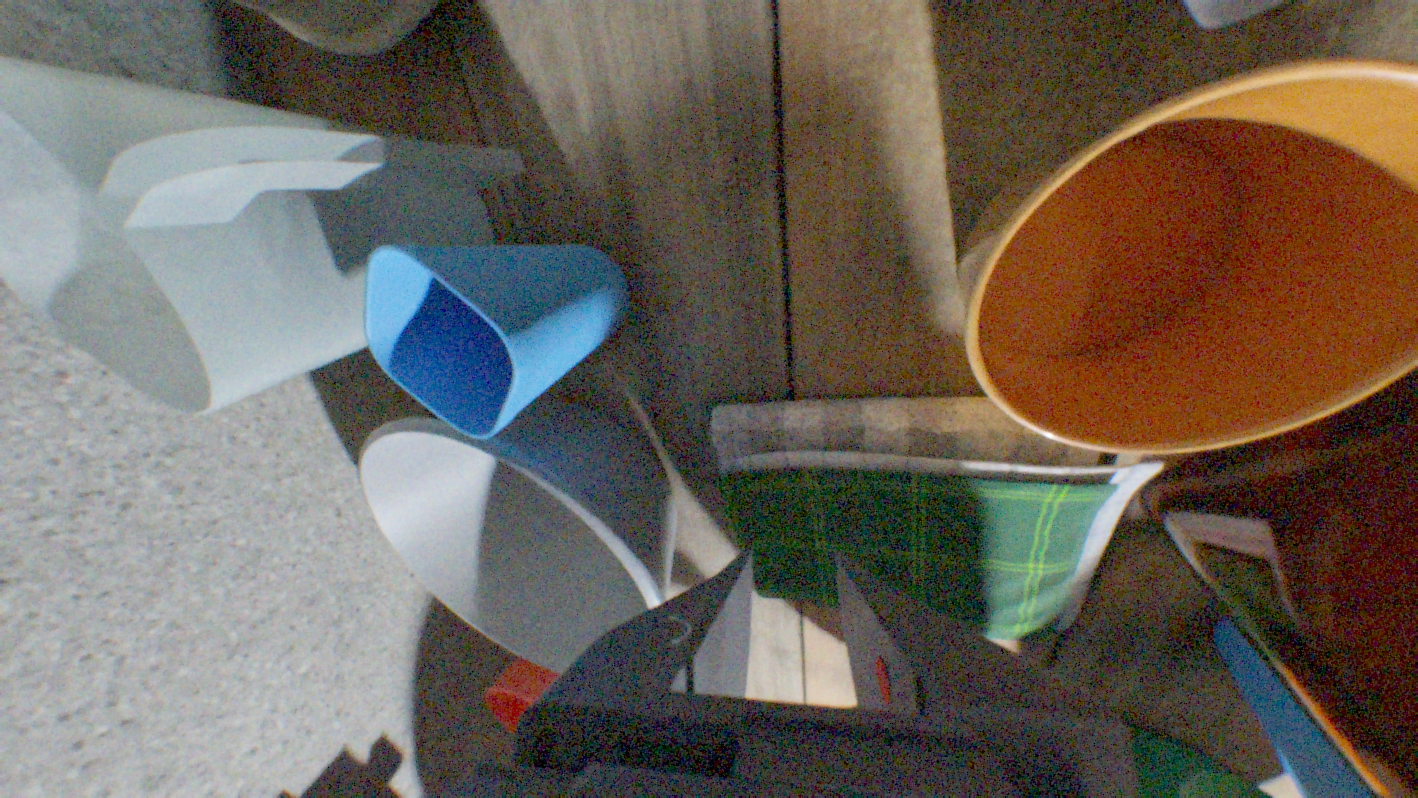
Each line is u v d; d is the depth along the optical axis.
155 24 0.202
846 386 0.201
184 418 0.217
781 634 0.323
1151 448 0.110
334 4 0.151
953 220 0.154
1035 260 0.144
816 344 0.196
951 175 0.147
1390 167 0.085
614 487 0.210
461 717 0.381
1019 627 0.211
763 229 0.178
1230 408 0.108
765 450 0.212
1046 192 0.092
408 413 0.324
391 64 0.201
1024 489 0.165
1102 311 0.145
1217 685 0.211
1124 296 0.141
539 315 0.144
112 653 0.199
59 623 0.185
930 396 0.189
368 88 0.211
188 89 0.213
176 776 0.220
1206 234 0.126
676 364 0.229
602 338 0.203
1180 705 0.225
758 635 0.335
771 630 0.325
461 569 0.306
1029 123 0.134
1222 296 0.126
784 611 0.307
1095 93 0.126
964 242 0.156
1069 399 0.133
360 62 0.206
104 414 0.194
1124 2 0.115
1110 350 0.148
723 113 0.162
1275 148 0.102
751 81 0.154
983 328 0.160
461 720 0.382
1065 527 0.174
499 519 0.328
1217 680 0.210
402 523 0.277
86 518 0.191
